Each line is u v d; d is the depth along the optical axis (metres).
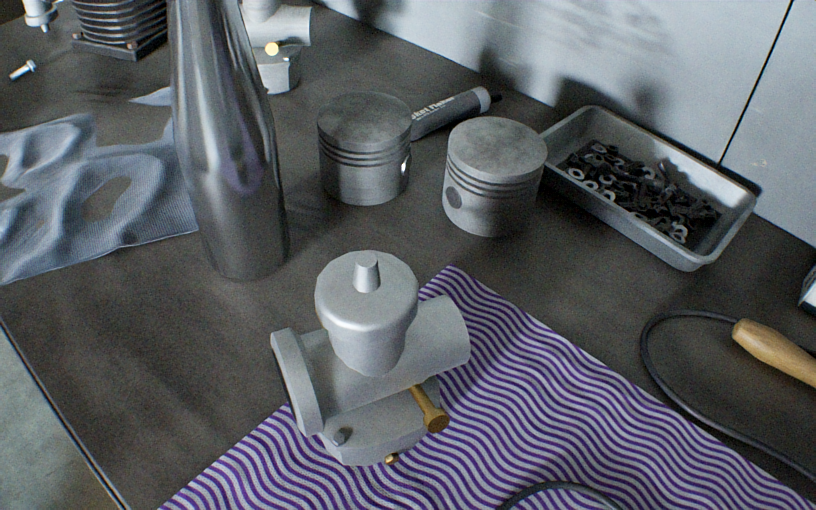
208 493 0.345
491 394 0.405
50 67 0.709
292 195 0.544
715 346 0.443
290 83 0.655
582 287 0.481
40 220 0.508
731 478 0.361
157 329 0.432
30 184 0.542
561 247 0.512
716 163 0.565
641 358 0.433
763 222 0.551
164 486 0.348
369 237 0.510
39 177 0.549
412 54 0.743
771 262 0.512
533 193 0.497
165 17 0.733
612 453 0.375
